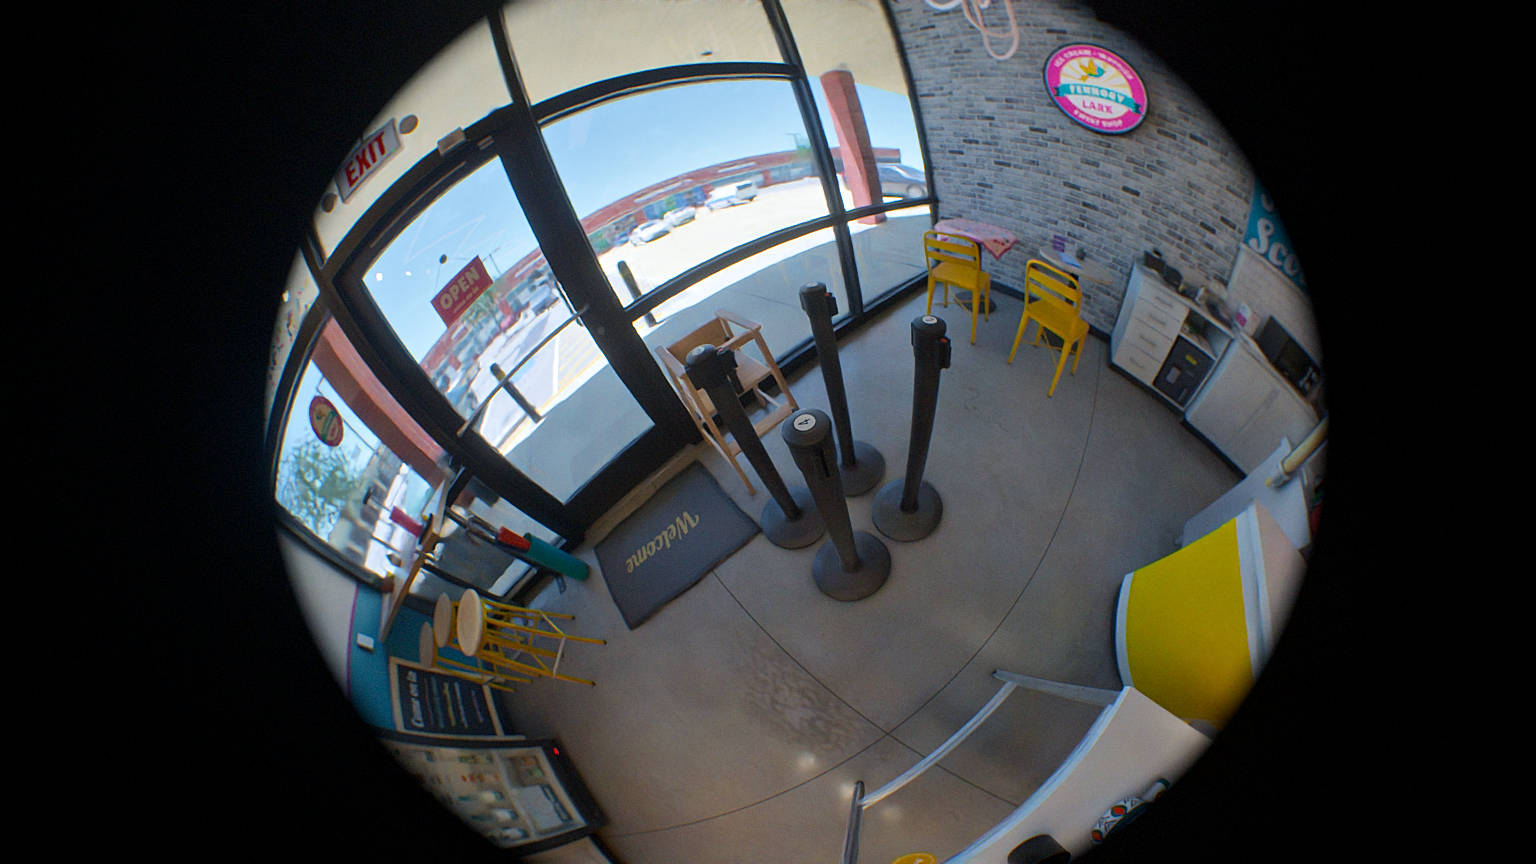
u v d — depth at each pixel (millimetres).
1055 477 1110
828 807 357
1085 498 971
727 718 744
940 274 1746
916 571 1071
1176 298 550
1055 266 1581
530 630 667
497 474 948
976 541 1072
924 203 1924
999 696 472
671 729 691
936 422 1523
